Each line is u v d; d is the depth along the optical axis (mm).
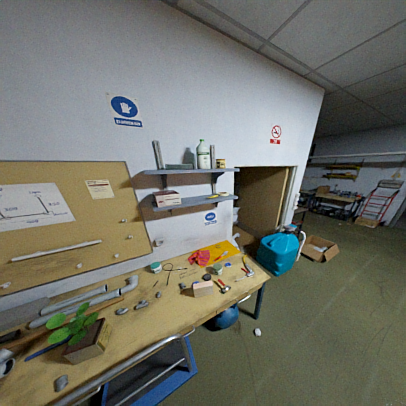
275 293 1567
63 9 550
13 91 562
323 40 893
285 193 1988
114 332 704
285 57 1031
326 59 1055
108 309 818
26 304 807
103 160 782
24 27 524
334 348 1093
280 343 1127
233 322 1159
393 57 1041
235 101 1035
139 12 650
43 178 662
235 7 702
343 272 1862
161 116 841
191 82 853
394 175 2992
